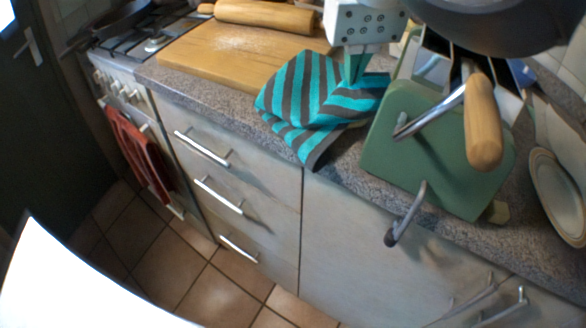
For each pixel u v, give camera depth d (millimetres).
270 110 346
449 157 211
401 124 203
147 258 1108
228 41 489
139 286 1012
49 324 148
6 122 588
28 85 673
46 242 211
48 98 811
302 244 572
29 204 800
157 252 1134
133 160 860
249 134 364
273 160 425
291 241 597
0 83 504
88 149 1145
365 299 587
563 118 398
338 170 304
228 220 782
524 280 245
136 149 755
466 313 382
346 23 216
